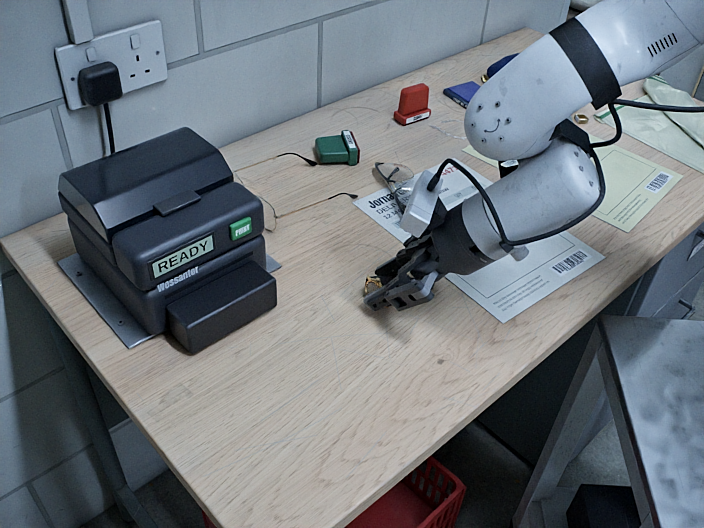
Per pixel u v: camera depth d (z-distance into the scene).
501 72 0.625
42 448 1.175
